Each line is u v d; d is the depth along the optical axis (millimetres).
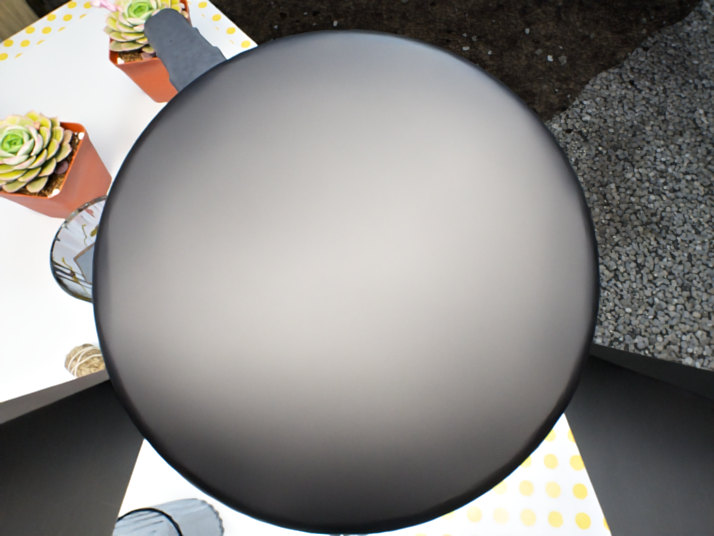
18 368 483
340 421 75
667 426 62
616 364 73
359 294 77
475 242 78
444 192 78
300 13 1659
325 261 77
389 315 76
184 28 112
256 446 74
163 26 118
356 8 1656
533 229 78
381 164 79
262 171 79
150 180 79
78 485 72
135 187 79
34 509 63
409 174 79
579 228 78
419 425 75
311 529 73
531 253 77
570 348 76
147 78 547
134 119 588
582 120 1449
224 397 75
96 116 593
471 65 81
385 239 78
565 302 76
